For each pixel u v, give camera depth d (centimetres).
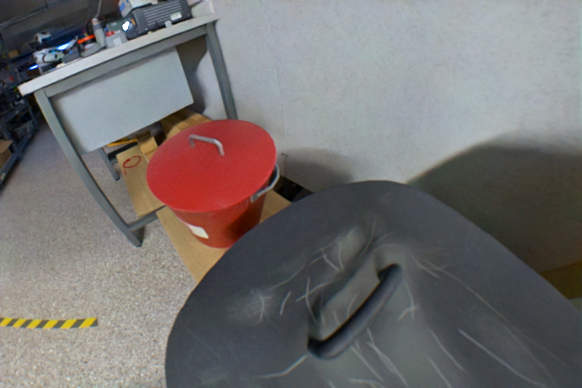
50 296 36.4
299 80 46.3
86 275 53.0
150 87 68.7
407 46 12.9
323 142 41.8
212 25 70.5
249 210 27.7
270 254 13.0
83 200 112.0
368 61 24.4
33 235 81.1
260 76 61.4
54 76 52.9
